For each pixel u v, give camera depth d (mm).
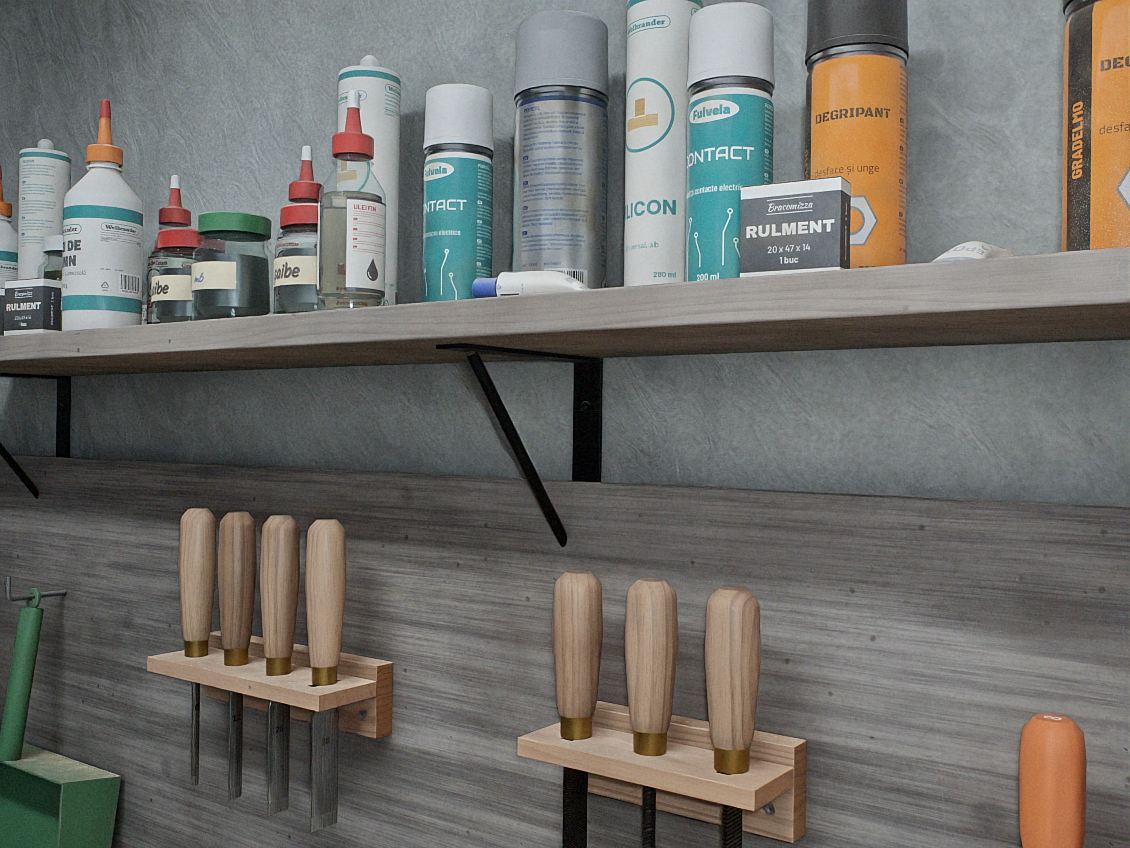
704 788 614
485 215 776
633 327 552
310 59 966
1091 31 508
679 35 671
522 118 712
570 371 796
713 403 726
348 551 887
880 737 627
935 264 463
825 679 647
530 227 705
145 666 1050
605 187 721
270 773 856
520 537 783
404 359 824
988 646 592
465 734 811
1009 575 587
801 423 690
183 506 1017
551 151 700
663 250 669
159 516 1039
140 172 1117
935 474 640
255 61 1011
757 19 617
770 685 667
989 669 592
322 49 957
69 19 1199
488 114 779
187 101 1071
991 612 592
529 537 778
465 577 813
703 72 620
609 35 779
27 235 1089
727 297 520
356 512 882
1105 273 424
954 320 492
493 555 797
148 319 966
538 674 772
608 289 561
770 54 625
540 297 586
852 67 582
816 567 651
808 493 655
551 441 805
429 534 835
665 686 654
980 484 625
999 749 588
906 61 598
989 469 622
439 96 769
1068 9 524
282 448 982
